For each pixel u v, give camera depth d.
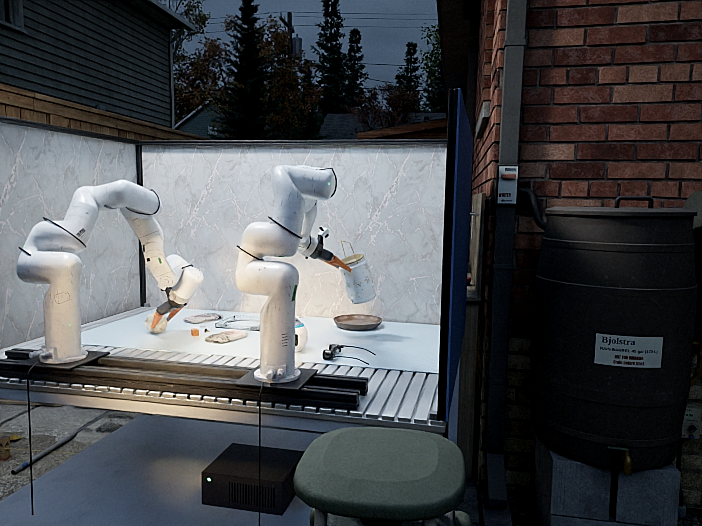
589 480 2.003
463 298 2.092
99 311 2.492
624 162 2.370
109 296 2.553
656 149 2.338
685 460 2.456
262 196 2.597
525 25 2.315
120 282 2.624
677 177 2.337
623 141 2.362
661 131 2.328
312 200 1.825
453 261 1.351
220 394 1.544
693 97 2.295
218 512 1.956
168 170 2.689
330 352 1.891
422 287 2.475
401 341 2.167
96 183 2.439
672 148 2.328
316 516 0.478
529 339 2.511
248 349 2.018
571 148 2.393
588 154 2.383
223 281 2.688
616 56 2.326
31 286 2.121
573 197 2.419
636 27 2.302
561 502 2.029
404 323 2.484
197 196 2.670
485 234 2.698
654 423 1.911
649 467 1.947
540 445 2.283
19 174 2.047
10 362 1.702
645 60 2.310
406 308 2.502
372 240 2.503
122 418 3.585
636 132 2.344
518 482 2.590
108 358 1.752
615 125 2.355
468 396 2.656
